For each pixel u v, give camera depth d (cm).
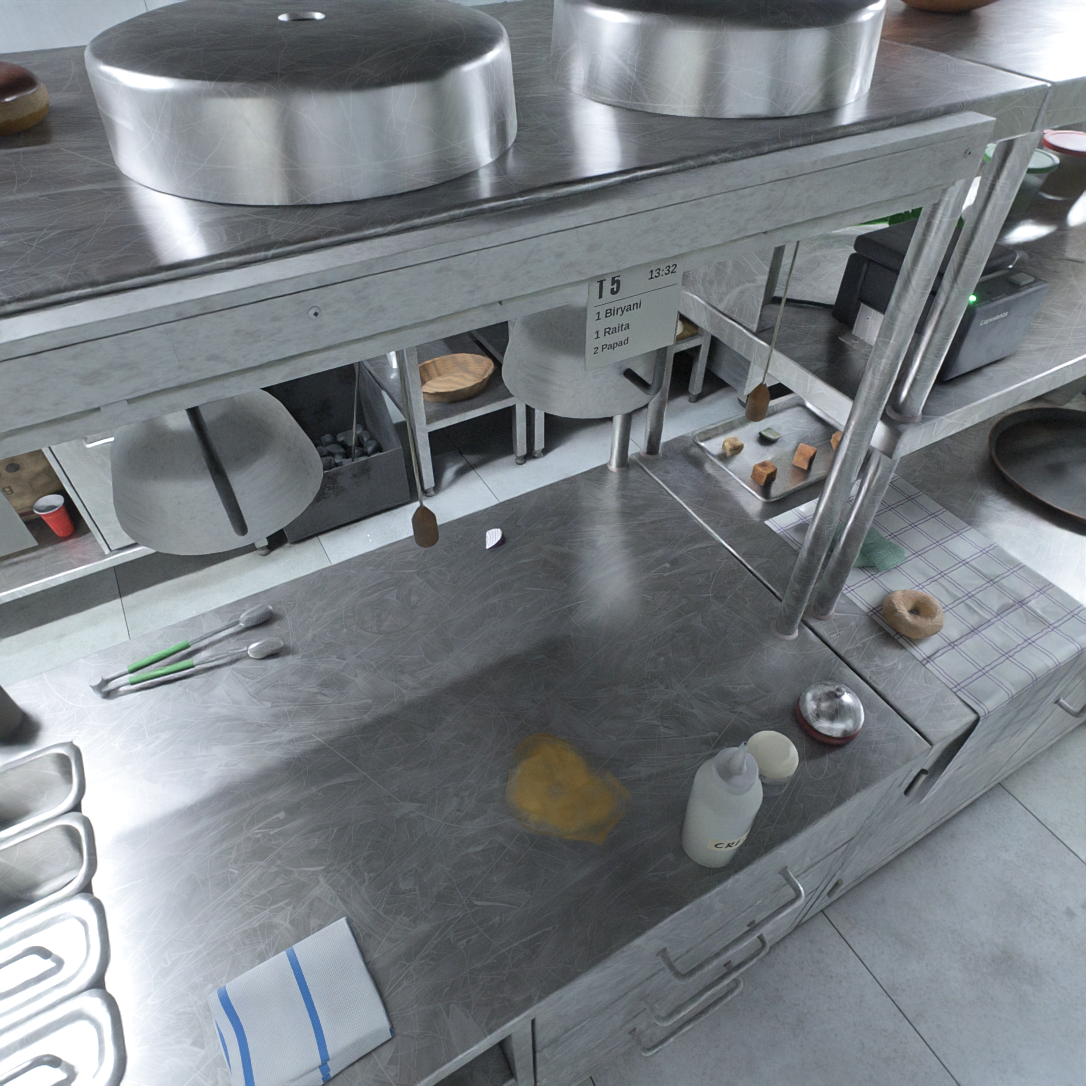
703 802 76.1
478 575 116.0
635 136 48.2
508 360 76.1
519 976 76.4
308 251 37.0
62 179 42.6
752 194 46.2
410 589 113.9
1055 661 104.5
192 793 90.3
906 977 152.3
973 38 68.9
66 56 62.3
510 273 40.9
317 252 37.0
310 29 41.7
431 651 105.6
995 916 160.7
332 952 76.0
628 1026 116.4
